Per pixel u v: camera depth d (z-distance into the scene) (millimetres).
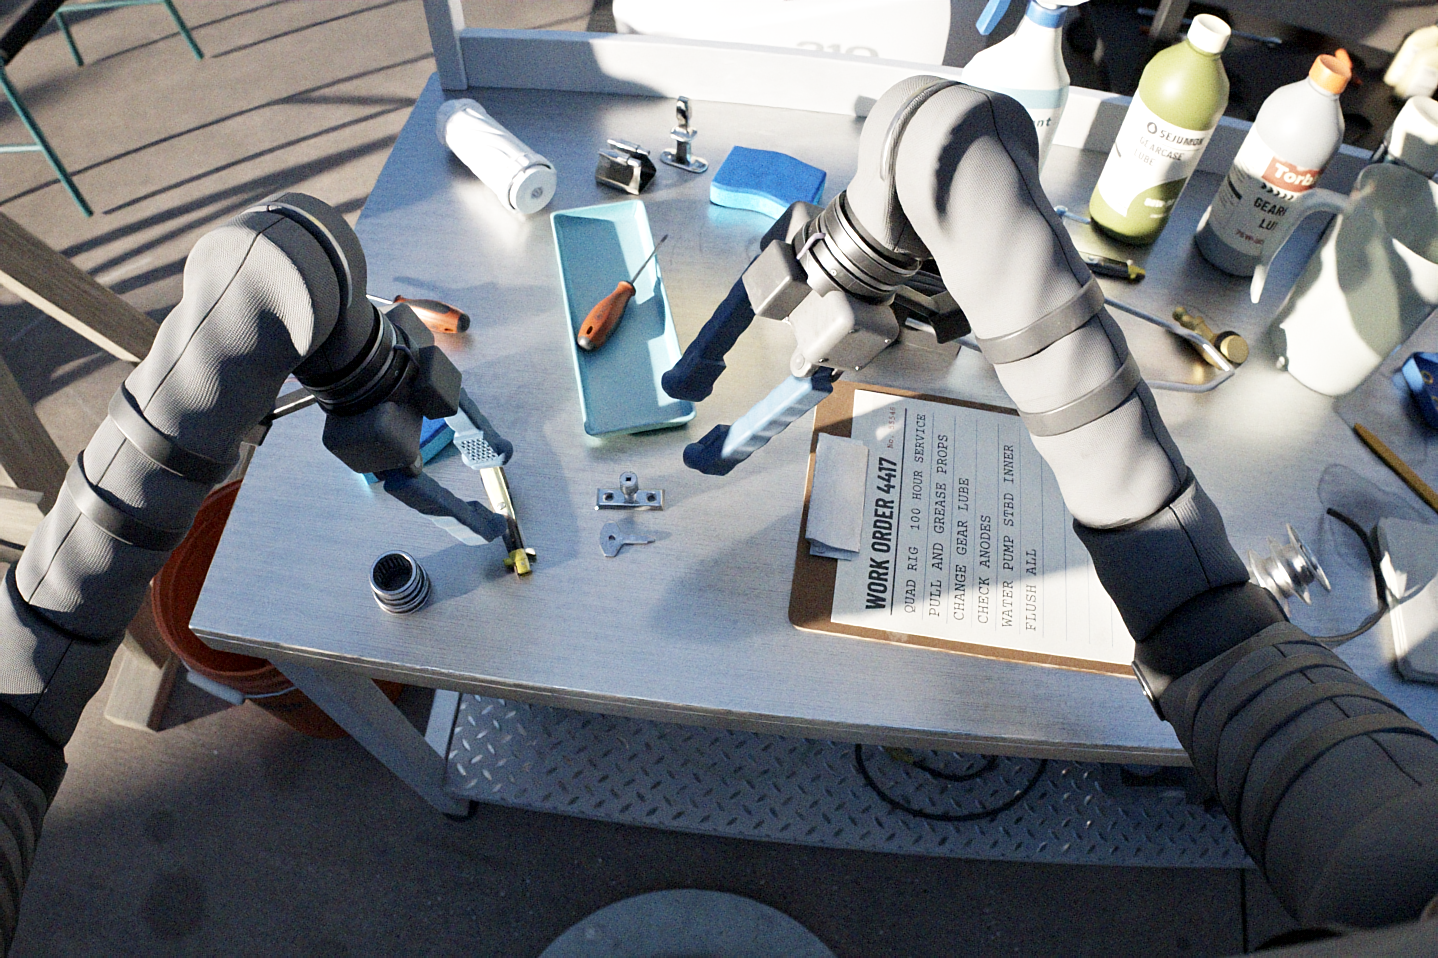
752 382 795
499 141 872
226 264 435
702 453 623
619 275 851
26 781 407
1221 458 763
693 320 830
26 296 1101
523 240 880
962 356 814
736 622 682
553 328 823
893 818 1179
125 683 1407
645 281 846
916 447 757
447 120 904
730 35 1979
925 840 1163
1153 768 1197
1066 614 681
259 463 747
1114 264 866
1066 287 467
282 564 699
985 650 668
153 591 1153
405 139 962
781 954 1223
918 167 449
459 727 1235
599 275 851
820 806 1188
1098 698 651
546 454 755
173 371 439
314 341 455
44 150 1856
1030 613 682
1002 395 793
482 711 1248
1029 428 514
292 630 671
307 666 701
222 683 1127
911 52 1969
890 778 1207
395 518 722
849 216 505
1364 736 313
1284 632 423
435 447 744
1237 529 726
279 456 750
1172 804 1180
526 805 1186
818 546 707
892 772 1211
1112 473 490
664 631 678
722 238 884
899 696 653
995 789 1198
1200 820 1167
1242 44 2248
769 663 666
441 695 1265
